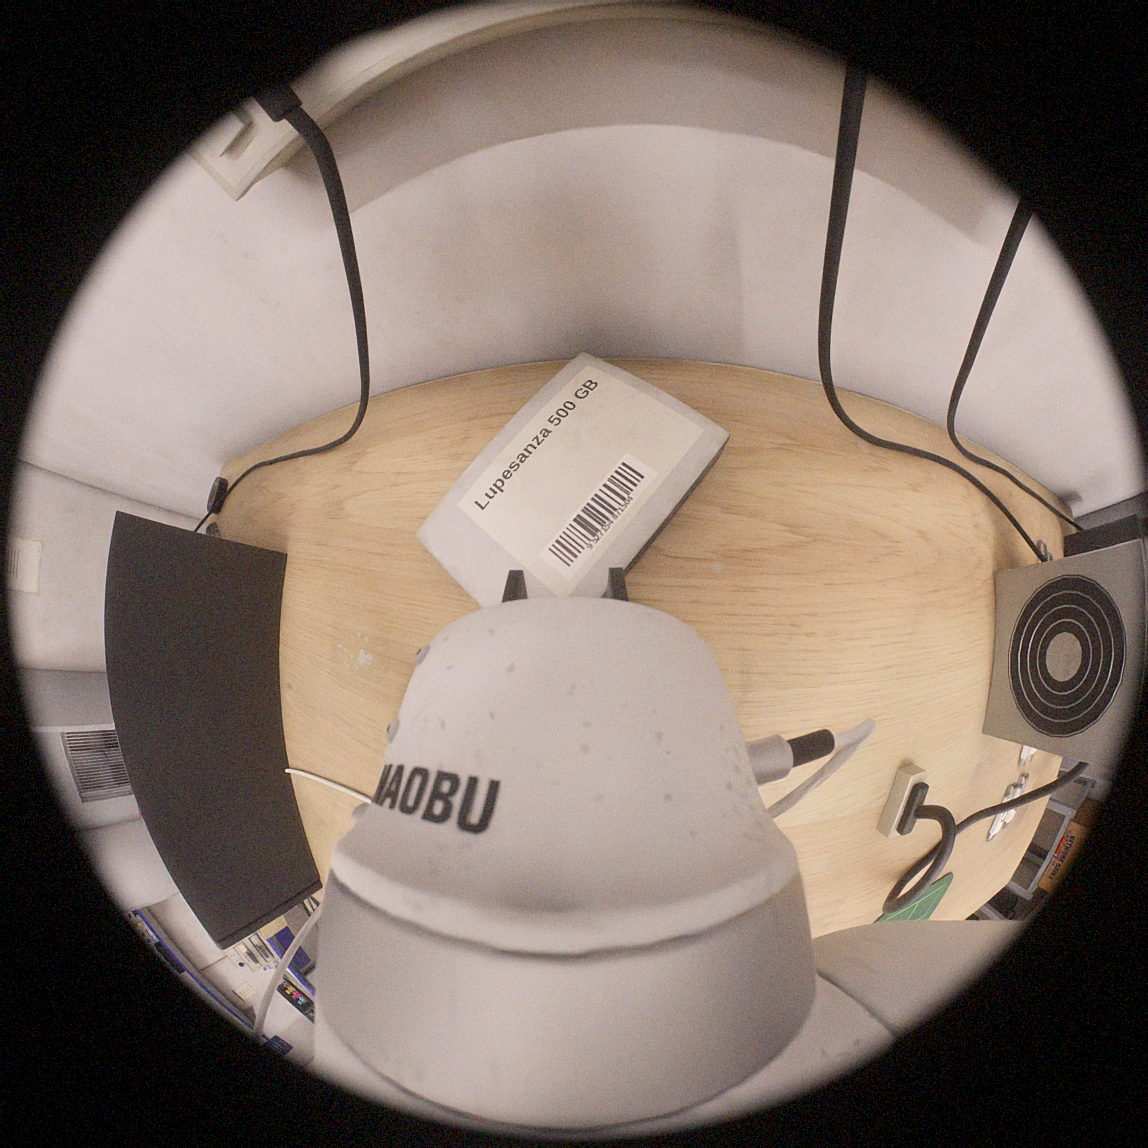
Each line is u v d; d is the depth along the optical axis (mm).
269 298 86
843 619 136
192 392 127
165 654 84
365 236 76
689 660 53
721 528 156
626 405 147
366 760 171
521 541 145
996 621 99
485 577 146
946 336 66
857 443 147
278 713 189
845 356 128
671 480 138
